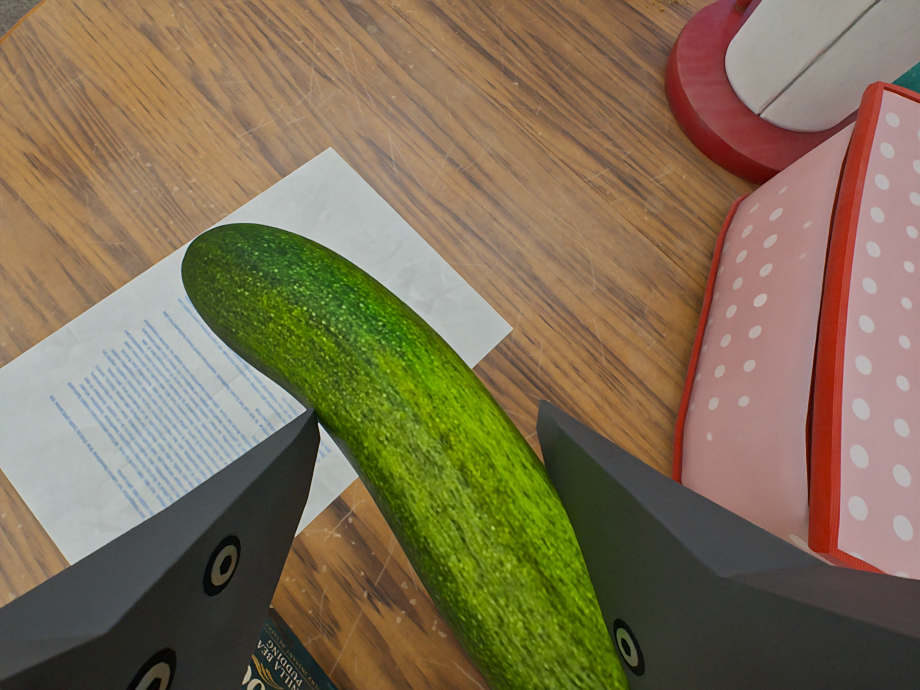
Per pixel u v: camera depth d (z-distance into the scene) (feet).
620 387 0.878
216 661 0.188
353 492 0.771
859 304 0.579
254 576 0.218
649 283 0.953
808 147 1.022
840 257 0.595
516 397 0.850
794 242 0.705
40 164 0.889
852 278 0.588
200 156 0.931
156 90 0.967
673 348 0.914
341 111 1.001
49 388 0.768
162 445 0.760
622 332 0.913
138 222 0.874
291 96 0.999
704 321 0.876
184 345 0.813
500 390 0.851
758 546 0.169
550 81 1.093
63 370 0.779
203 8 1.046
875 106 0.668
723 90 1.047
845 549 0.471
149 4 1.033
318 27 1.065
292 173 0.941
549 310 0.911
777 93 0.968
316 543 0.742
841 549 0.470
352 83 1.027
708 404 0.750
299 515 0.272
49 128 0.914
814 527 0.483
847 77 0.878
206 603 0.179
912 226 0.634
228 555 0.191
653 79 1.130
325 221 0.916
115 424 0.762
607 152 1.047
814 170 0.741
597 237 0.974
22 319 0.798
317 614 0.712
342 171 0.955
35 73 0.949
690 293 0.957
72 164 0.896
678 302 0.947
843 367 0.539
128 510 0.727
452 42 1.097
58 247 0.843
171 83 0.976
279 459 0.240
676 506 0.194
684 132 1.084
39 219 0.855
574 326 0.906
